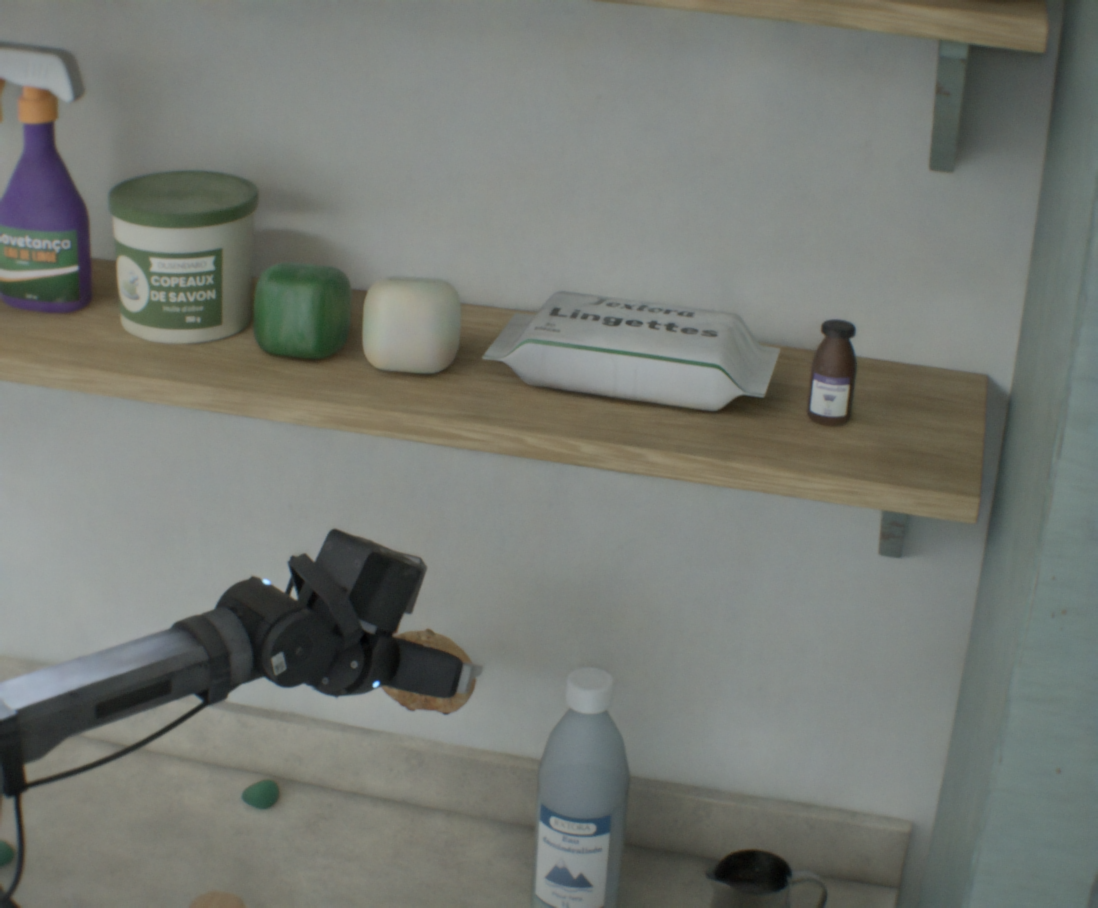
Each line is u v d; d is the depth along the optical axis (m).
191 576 1.762
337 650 1.358
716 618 1.646
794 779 1.697
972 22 1.145
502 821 1.772
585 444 1.334
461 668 1.452
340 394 1.385
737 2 1.177
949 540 1.562
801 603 1.620
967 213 1.442
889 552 1.534
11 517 1.787
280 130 1.551
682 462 1.322
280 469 1.689
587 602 1.670
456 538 1.675
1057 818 1.002
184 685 1.240
